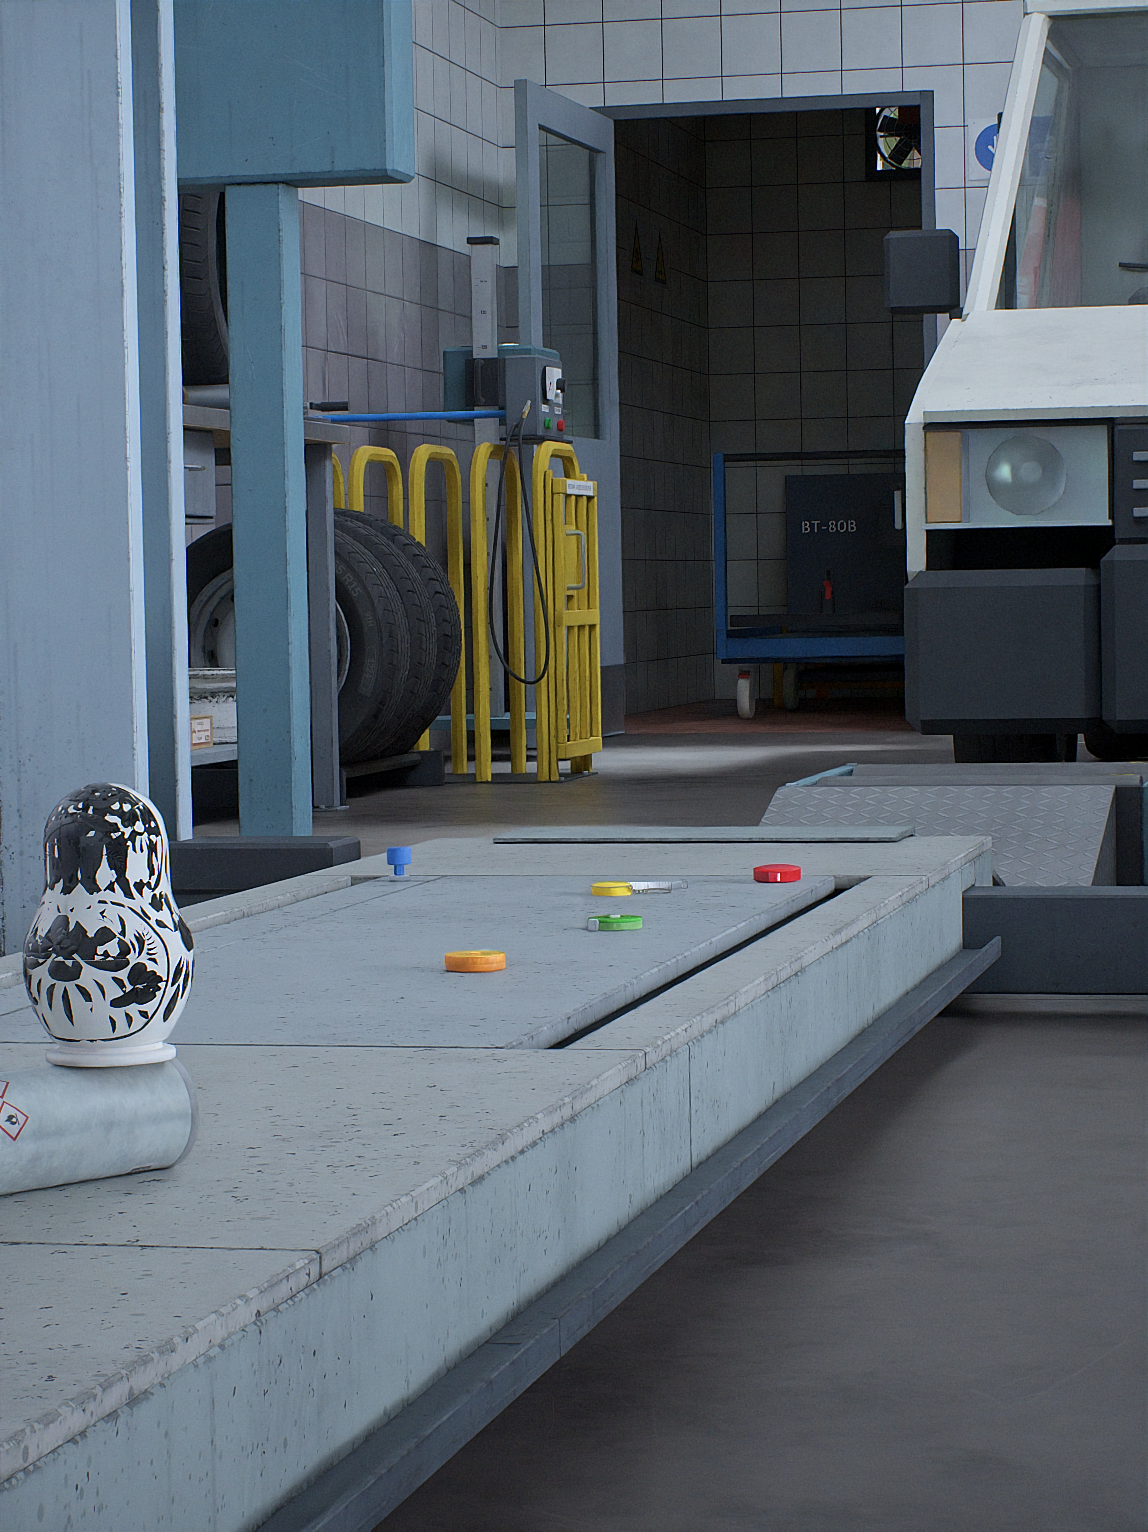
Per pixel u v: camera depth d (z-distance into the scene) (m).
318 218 10.203
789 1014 3.035
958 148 11.900
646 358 14.499
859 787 5.964
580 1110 2.285
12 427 4.362
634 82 12.134
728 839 4.417
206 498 7.508
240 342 4.877
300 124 4.822
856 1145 3.267
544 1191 2.190
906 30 11.919
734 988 2.840
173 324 4.491
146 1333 1.558
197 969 3.058
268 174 4.836
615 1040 2.530
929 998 3.553
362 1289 1.815
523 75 12.218
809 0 11.987
